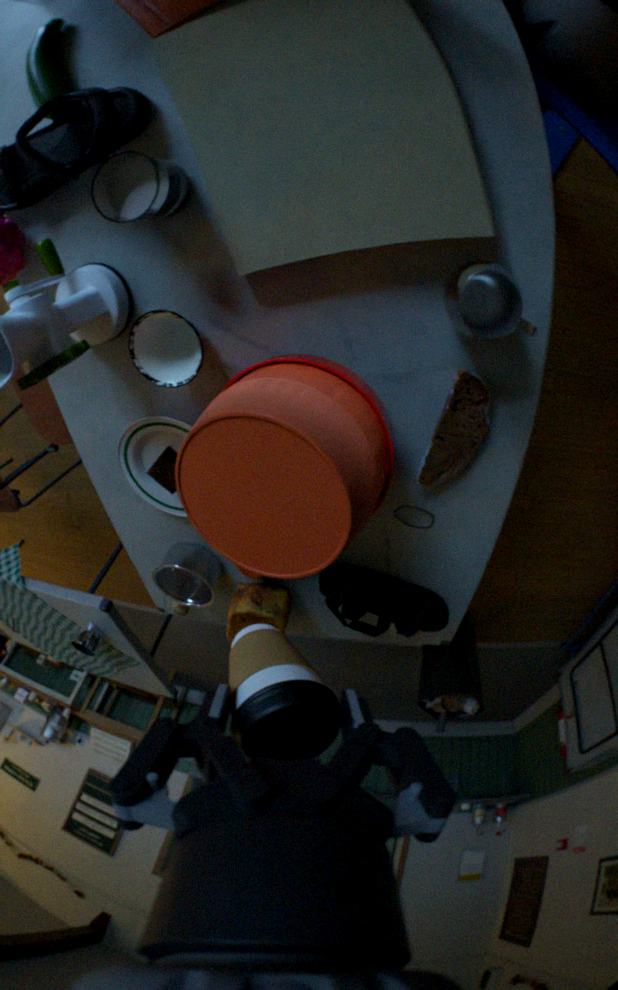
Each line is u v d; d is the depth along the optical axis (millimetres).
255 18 149
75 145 288
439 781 107
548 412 982
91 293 408
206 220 359
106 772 2927
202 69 206
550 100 156
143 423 559
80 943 1203
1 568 1296
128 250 403
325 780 111
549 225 236
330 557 373
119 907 1757
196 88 225
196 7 147
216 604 871
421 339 383
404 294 357
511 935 730
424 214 269
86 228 389
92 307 411
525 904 892
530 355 342
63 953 992
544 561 1365
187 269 406
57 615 1291
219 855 67
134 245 397
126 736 2906
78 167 312
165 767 147
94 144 258
